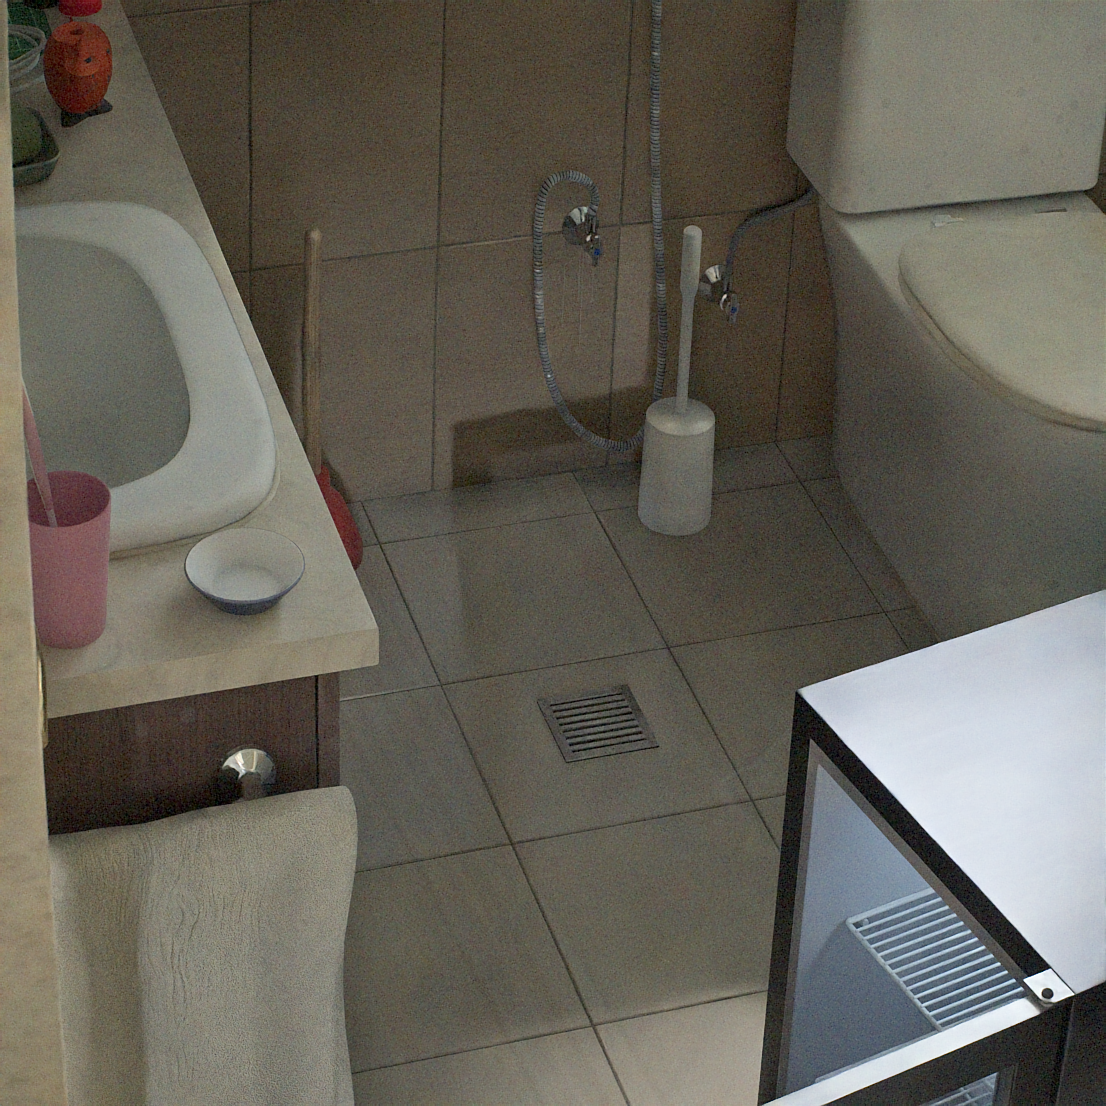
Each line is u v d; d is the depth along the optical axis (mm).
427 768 3570
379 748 3593
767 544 4003
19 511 859
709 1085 3182
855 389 3993
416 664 3731
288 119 3683
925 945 2860
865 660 3813
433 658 3744
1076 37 3787
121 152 2813
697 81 3868
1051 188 3892
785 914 2770
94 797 2243
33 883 927
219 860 2210
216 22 3581
